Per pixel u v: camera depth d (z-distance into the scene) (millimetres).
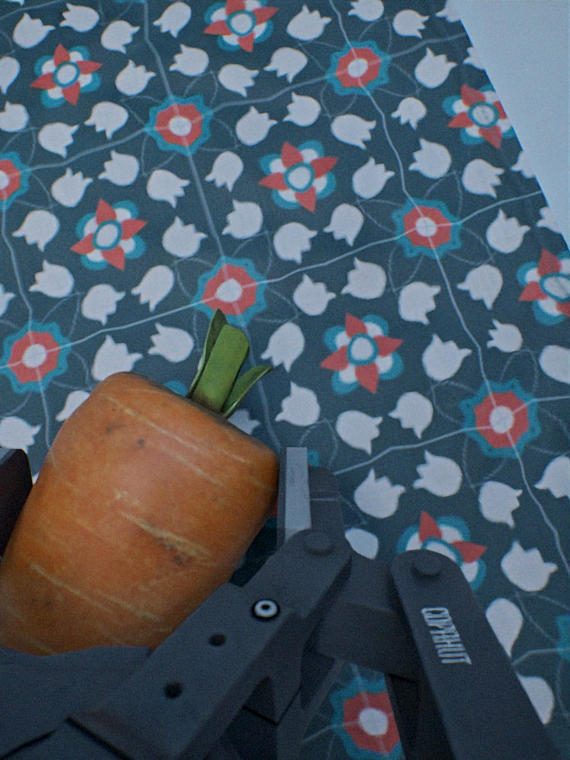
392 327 191
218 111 210
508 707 69
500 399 184
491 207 199
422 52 213
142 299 195
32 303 196
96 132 210
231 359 143
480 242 196
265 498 138
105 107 212
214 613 78
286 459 133
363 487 179
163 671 69
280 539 108
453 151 204
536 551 174
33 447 185
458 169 202
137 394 131
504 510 177
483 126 206
